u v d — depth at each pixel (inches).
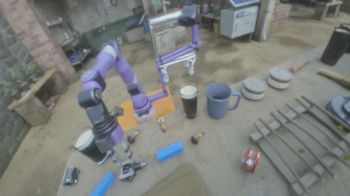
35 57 98.80
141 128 20.71
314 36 96.52
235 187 12.37
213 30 151.99
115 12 175.38
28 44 91.79
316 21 120.64
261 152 14.17
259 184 12.04
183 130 18.72
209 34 143.69
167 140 18.05
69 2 149.80
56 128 76.43
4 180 53.83
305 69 22.71
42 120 82.11
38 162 59.10
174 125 19.73
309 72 21.88
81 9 158.96
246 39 113.65
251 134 14.59
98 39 186.73
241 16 89.82
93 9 159.42
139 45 167.67
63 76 116.31
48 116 86.03
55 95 109.40
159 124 20.51
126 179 15.11
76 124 75.04
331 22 114.40
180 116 20.81
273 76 20.02
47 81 100.50
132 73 22.45
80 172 16.96
